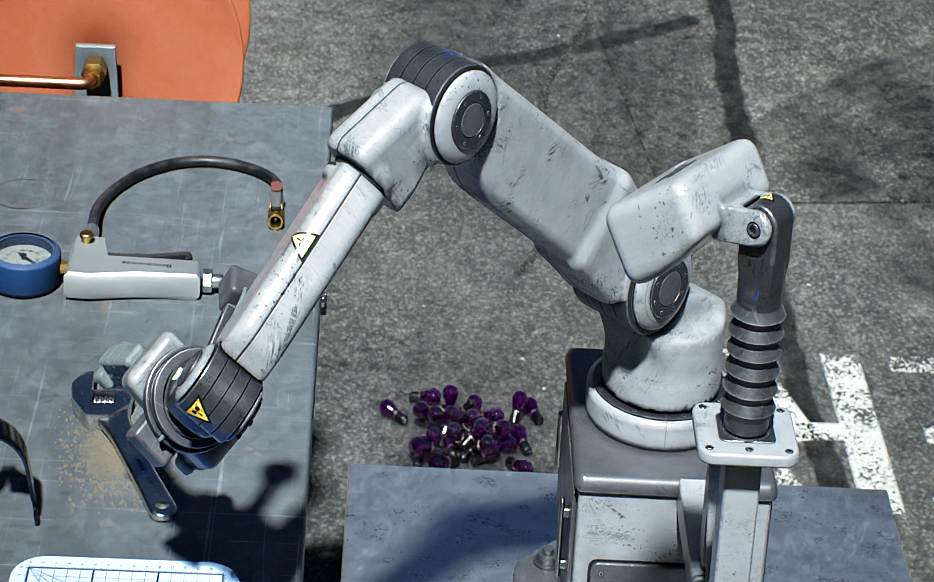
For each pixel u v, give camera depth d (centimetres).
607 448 201.4
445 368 398.2
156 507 195.8
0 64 276.9
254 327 165.3
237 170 249.2
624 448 201.6
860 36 525.6
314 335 222.2
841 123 487.1
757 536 200.4
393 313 412.6
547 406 389.9
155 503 196.4
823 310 421.7
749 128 482.7
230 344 165.7
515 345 405.8
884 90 502.0
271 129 258.3
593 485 198.0
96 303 224.9
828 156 473.8
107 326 221.4
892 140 481.6
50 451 203.5
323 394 389.3
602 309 196.5
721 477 156.2
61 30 275.1
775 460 152.0
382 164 168.7
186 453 175.6
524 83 495.7
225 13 274.9
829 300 424.9
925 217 454.2
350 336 405.3
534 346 405.8
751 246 148.0
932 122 489.9
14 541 192.2
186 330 221.6
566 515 203.5
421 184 454.4
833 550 231.3
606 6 532.1
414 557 226.6
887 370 405.5
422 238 436.2
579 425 204.3
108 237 235.9
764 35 523.2
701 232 147.0
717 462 152.1
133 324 222.0
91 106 260.7
